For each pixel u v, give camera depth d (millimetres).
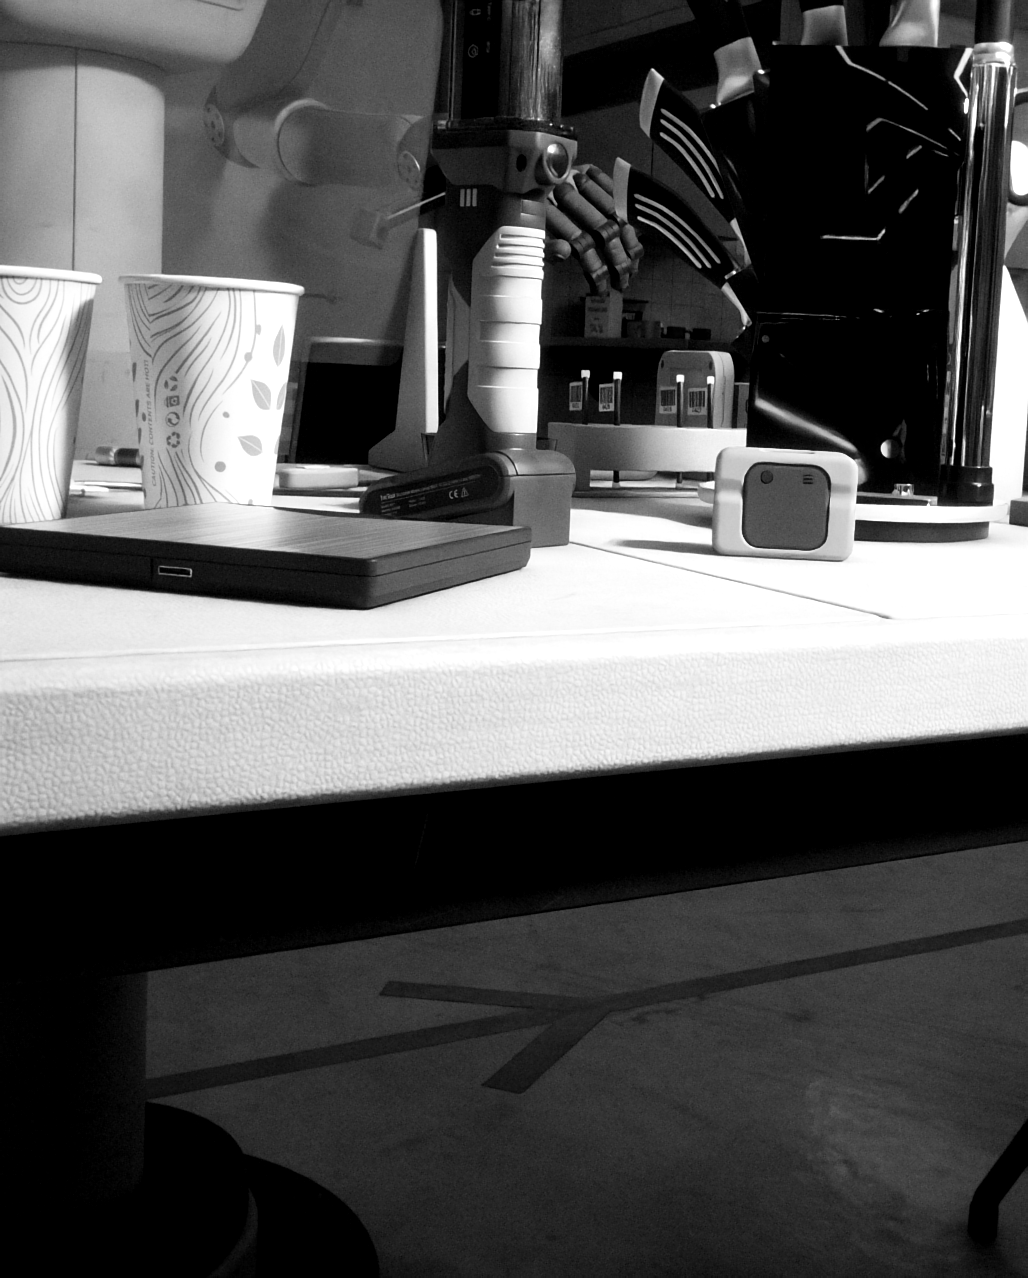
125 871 461
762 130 888
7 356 703
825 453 747
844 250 869
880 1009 2183
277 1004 2095
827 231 869
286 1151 1710
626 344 5083
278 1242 1446
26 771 410
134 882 462
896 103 857
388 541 572
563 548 733
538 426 6220
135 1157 1334
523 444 728
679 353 1293
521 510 715
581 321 7418
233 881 478
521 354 722
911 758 613
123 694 421
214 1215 1305
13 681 408
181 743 431
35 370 710
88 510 791
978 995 2252
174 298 704
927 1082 1961
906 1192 1691
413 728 466
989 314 879
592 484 1153
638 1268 1521
